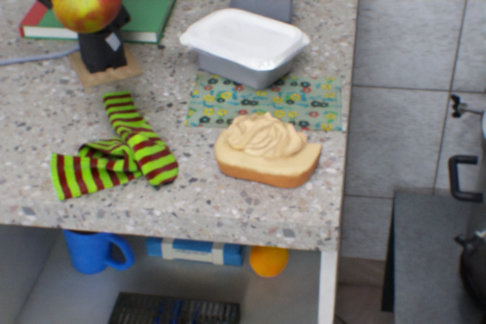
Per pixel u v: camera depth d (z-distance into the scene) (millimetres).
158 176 879
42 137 967
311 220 834
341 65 1088
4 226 1185
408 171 1713
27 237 1272
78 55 1104
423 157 1683
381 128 1653
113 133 970
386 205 1782
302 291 1287
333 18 1199
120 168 881
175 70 1088
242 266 1336
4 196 878
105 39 1038
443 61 1533
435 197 1677
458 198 1265
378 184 1748
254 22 1087
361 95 1609
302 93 1029
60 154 876
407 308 1433
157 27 1143
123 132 934
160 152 903
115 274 1329
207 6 1241
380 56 1547
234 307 1231
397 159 1697
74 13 793
